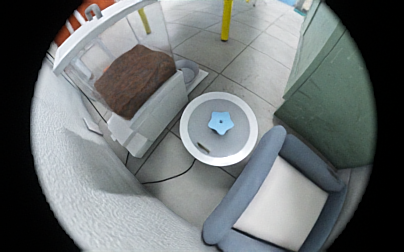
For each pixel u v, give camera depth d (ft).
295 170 0.959
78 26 1.833
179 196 1.070
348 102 0.504
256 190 0.766
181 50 1.772
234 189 0.906
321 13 0.554
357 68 0.293
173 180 1.125
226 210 0.745
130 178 1.019
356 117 0.490
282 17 2.749
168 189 1.093
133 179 1.051
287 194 0.845
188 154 1.214
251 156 1.112
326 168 0.762
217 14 2.399
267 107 1.385
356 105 0.444
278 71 1.611
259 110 1.371
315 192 0.831
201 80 1.501
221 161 0.920
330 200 0.765
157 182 1.115
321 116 0.833
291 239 0.669
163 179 1.127
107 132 1.304
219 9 2.586
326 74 0.545
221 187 1.097
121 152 1.218
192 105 1.082
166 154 1.215
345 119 0.609
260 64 1.650
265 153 0.869
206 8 2.620
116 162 1.059
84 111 1.277
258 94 1.449
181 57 1.704
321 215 0.748
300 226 0.699
